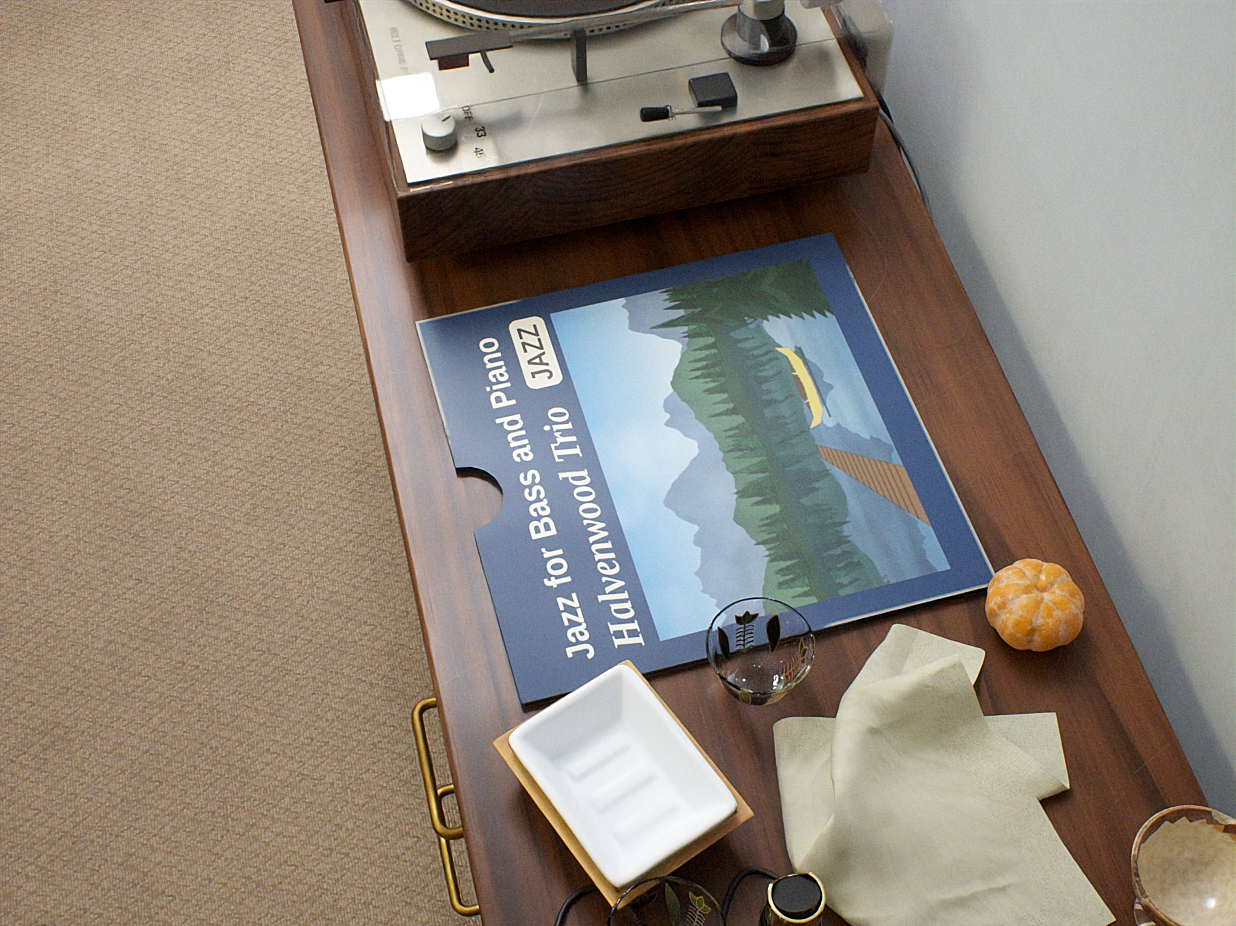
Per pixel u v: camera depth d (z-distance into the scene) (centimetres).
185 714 184.2
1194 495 102.8
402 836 176.1
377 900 172.2
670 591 108.7
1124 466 111.7
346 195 129.4
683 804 98.4
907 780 100.7
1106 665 106.3
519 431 115.9
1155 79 97.2
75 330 214.5
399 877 173.6
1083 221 110.3
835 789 97.0
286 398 208.2
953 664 101.0
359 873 173.9
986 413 117.3
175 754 181.5
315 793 178.9
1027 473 114.5
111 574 194.2
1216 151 92.2
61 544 196.6
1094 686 105.5
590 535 111.2
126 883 173.5
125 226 224.5
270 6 248.7
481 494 113.9
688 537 111.0
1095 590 109.3
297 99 237.7
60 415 207.0
